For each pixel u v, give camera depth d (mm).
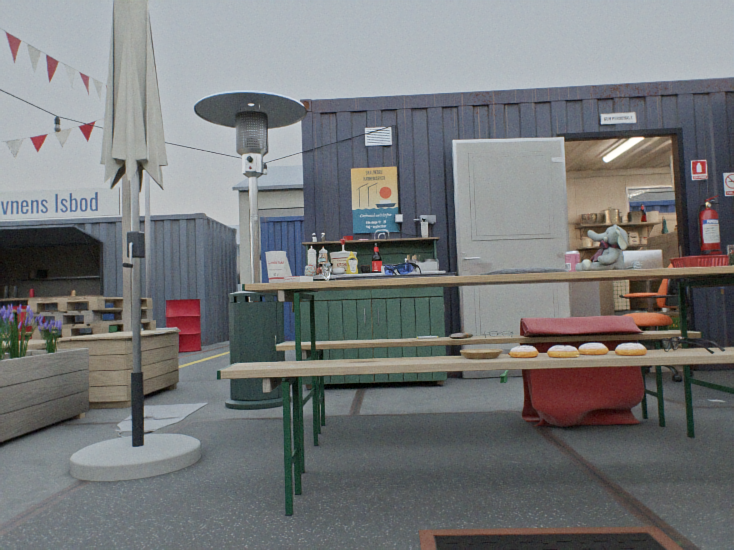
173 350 5013
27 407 3253
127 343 4150
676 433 2805
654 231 8107
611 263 2407
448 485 2118
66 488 2259
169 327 9736
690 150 5177
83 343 4150
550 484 2092
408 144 5290
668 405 3523
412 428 3106
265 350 3944
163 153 2705
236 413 3748
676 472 2190
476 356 1947
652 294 4520
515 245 5099
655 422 3062
